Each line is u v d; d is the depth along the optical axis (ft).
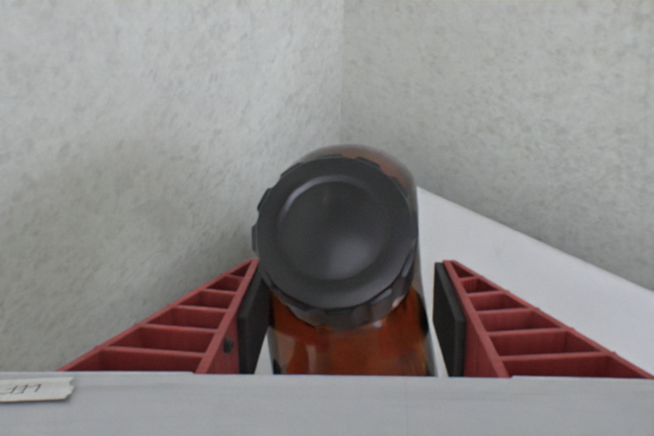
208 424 0.196
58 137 0.944
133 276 1.261
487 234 1.381
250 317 0.404
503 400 0.207
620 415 0.199
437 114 1.593
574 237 1.607
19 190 0.924
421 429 0.192
